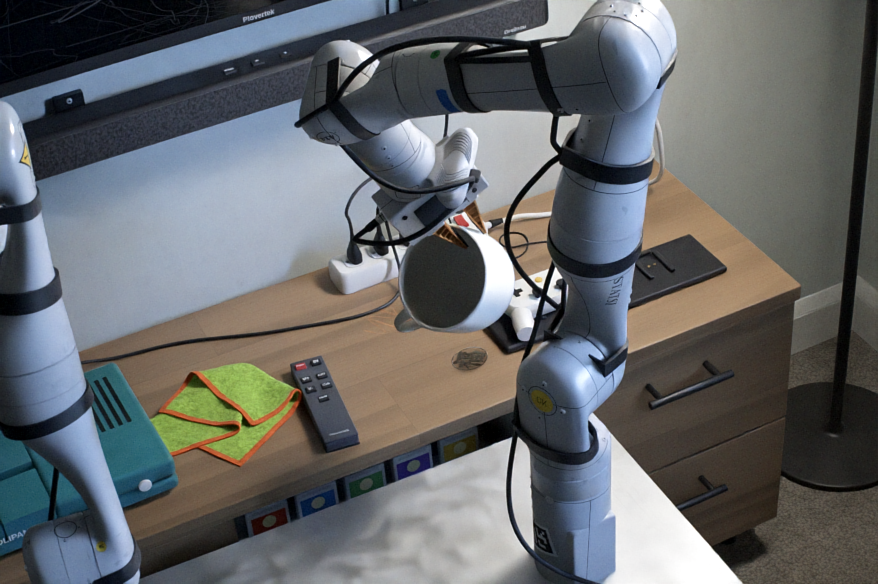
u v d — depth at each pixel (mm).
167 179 2226
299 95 2160
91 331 2299
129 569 1555
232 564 1957
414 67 1552
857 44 2694
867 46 2356
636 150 1551
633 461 2054
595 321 1719
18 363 1452
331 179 2352
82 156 2059
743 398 2373
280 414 2145
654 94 1522
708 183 2704
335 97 1574
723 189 2727
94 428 1528
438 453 2358
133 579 1570
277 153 2286
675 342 2232
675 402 2307
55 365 1469
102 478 1531
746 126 2675
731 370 2265
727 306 2266
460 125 2406
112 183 2189
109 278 2267
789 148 2749
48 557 1534
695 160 2662
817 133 2761
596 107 1459
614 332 1718
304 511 2286
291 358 2241
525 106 1501
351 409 2147
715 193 2724
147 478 2004
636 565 1910
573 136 1584
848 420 2832
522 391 1748
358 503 2028
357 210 2402
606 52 1419
